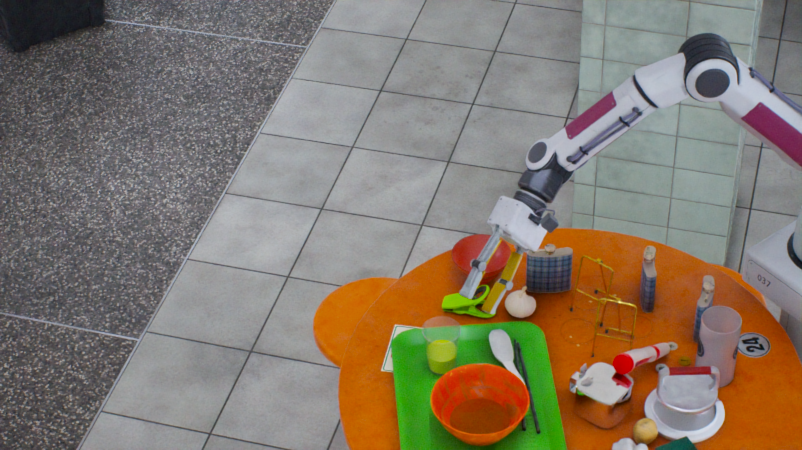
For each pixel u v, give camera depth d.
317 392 4.102
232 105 5.059
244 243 4.552
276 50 5.287
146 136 4.947
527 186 2.927
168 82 5.165
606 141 2.896
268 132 4.946
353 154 4.851
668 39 3.884
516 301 3.185
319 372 4.156
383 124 4.963
